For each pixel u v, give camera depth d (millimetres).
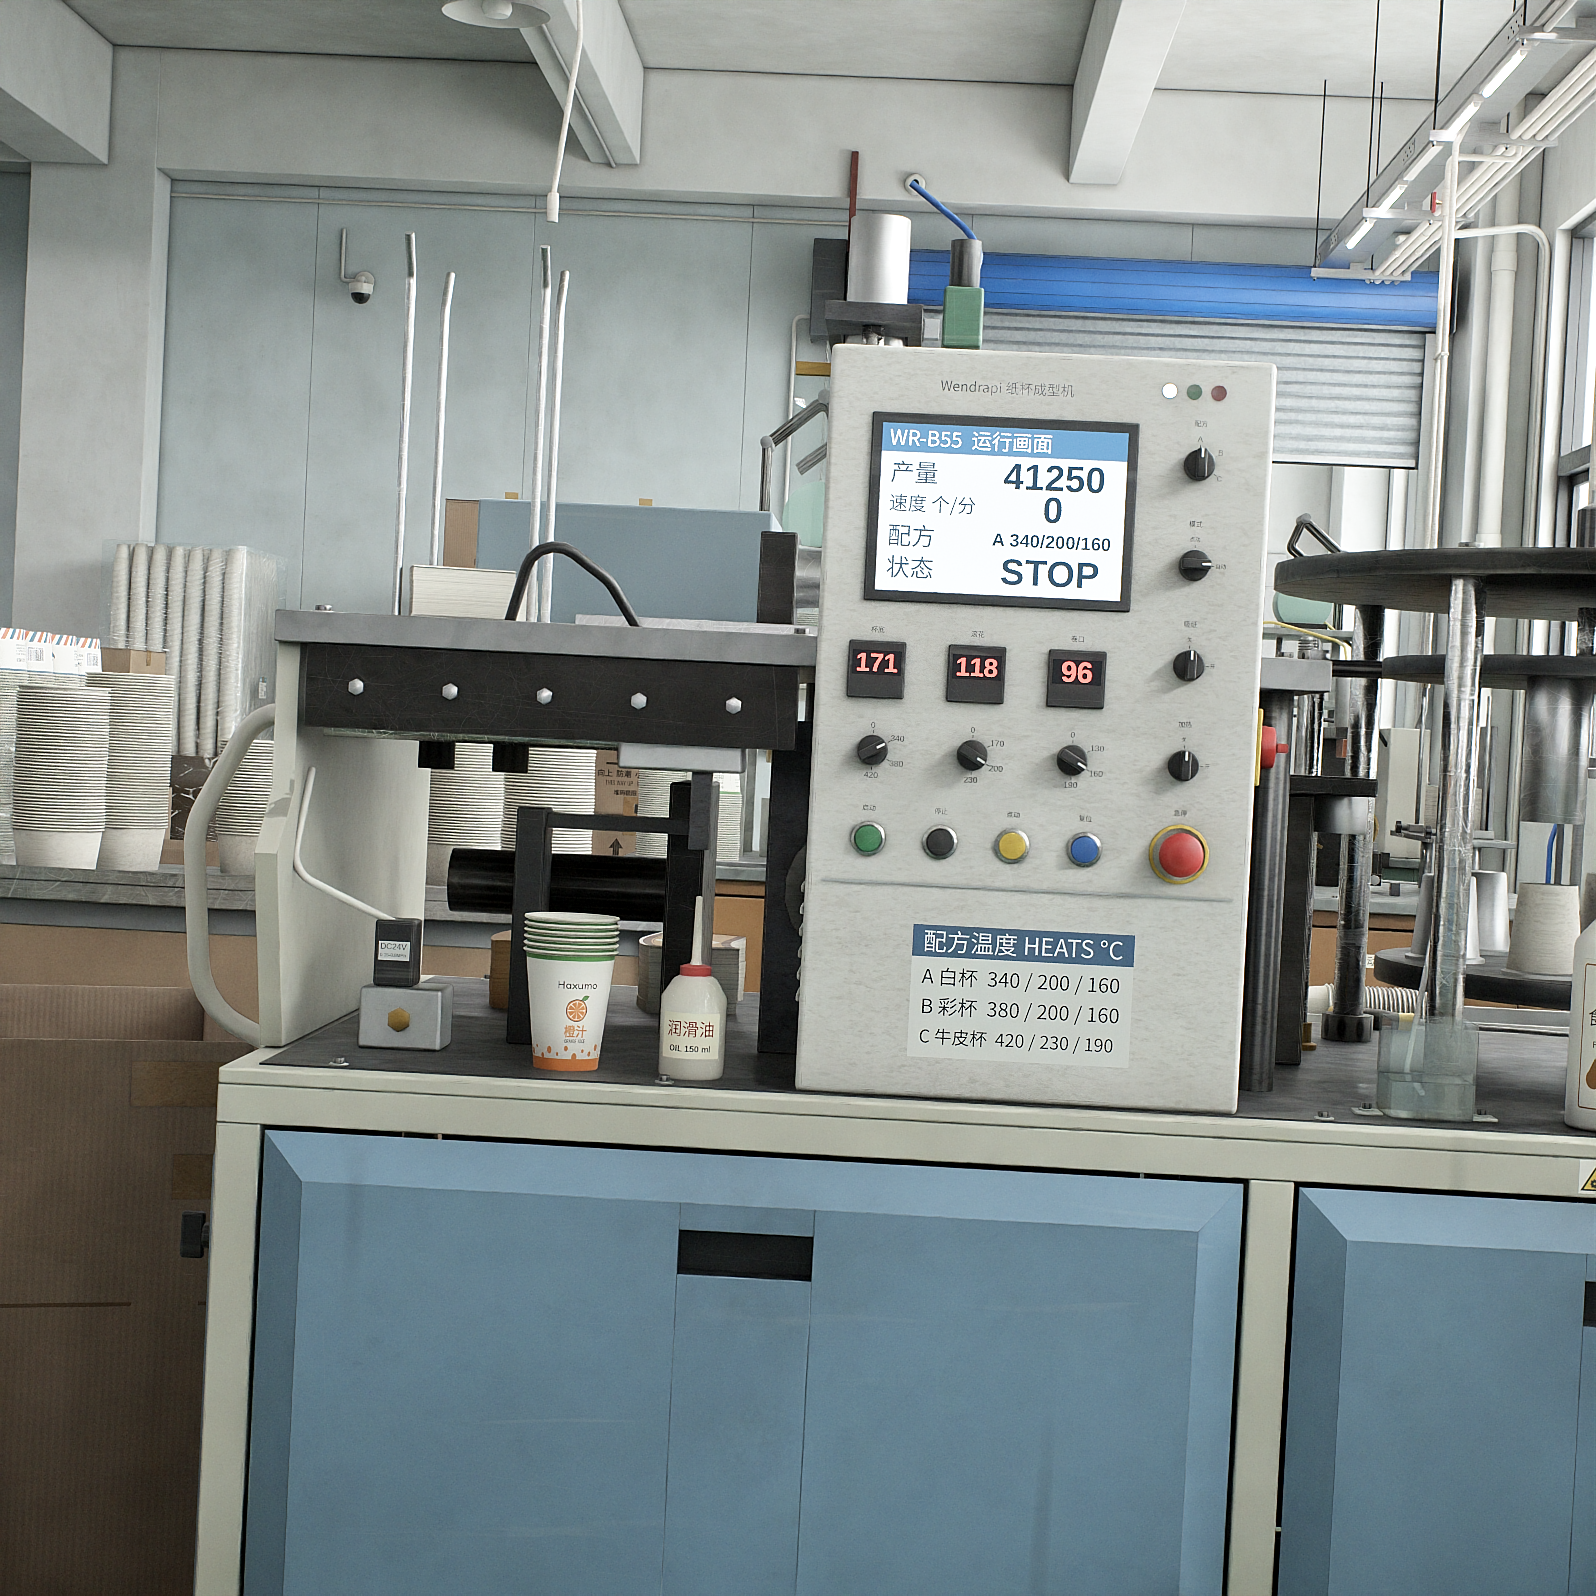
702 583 3173
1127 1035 2497
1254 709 2487
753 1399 2465
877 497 2491
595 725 2630
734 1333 2464
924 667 2497
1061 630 2492
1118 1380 2452
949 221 14459
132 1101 2957
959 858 2500
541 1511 2474
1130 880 2494
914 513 2490
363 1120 2495
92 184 14319
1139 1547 2455
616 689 2628
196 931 2882
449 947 4126
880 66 13935
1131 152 14119
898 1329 2459
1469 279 14020
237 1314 2503
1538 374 13628
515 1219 2470
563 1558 2475
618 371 14542
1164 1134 2469
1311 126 14082
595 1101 2487
